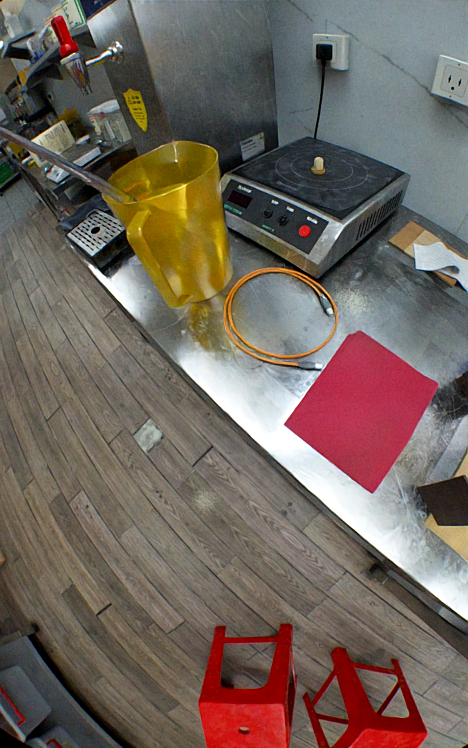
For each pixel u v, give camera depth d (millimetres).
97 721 580
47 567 990
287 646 684
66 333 1578
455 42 205
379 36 286
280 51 442
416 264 498
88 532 1067
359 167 506
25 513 1119
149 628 858
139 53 264
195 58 315
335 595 865
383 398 398
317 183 485
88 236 614
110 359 1446
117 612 894
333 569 915
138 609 900
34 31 709
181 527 1056
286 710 411
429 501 315
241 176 527
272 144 602
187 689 709
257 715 394
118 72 326
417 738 261
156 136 442
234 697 444
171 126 401
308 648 771
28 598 908
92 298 1670
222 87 396
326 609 843
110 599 922
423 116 381
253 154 588
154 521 1075
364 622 790
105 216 643
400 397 395
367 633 764
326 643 772
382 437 374
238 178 526
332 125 559
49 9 519
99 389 1380
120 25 219
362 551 929
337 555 938
